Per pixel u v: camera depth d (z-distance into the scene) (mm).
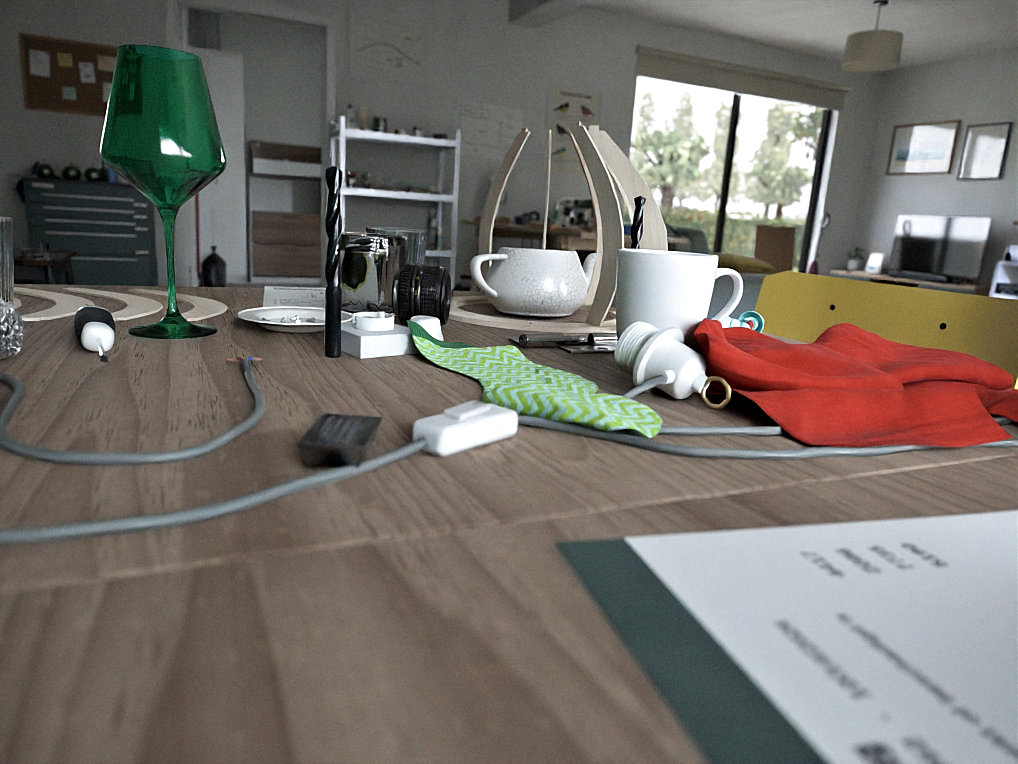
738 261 4447
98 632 200
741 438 425
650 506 314
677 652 208
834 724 181
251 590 226
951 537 302
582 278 855
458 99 5606
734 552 274
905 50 6538
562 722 176
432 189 5425
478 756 163
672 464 371
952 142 6771
